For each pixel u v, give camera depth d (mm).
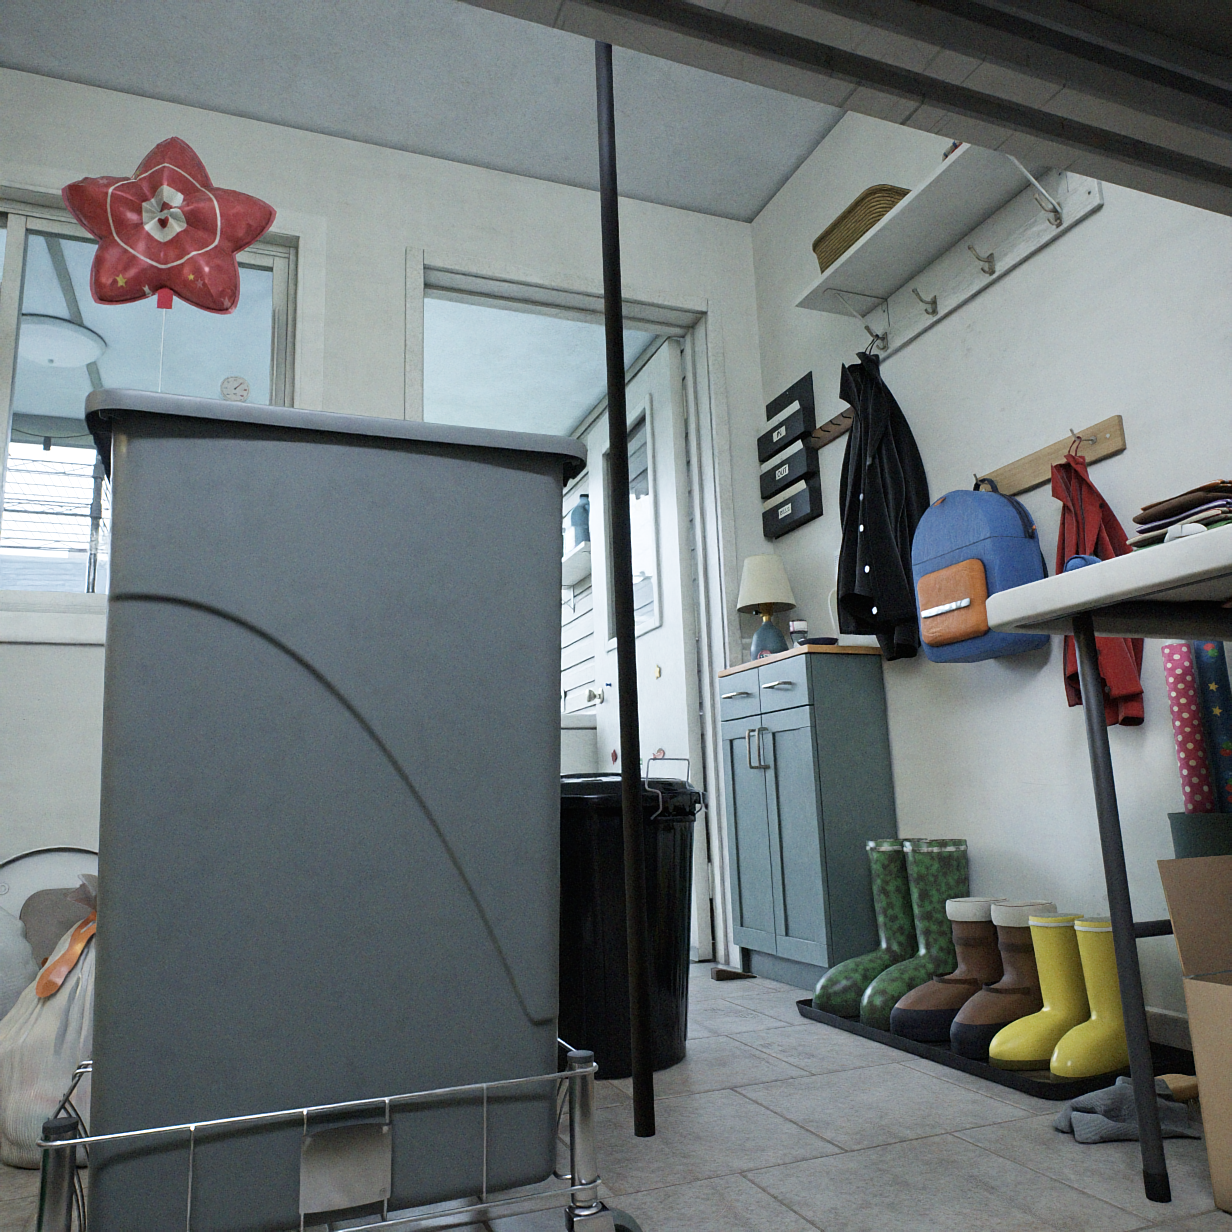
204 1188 833
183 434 934
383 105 2693
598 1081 1694
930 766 2344
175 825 876
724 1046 1907
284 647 930
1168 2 358
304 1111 858
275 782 910
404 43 2479
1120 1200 1129
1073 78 346
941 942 2072
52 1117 859
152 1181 822
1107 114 360
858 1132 1389
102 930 853
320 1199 848
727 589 2964
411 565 986
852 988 2111
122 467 918
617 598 332
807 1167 1264
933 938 2075
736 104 2737
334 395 2659
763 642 2795
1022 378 2113
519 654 1015
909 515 2426
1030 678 2059
